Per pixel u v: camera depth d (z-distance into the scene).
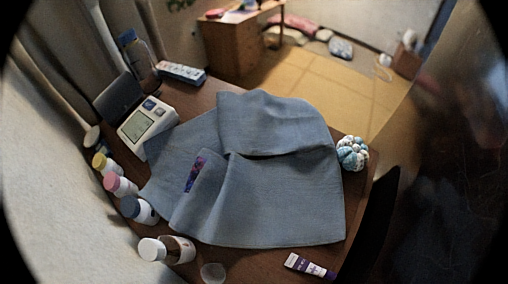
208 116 0.416
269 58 2.162
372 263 0.195
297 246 0.260
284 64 2.083
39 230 0.061
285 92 1.802
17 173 0.068
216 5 1.522
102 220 0.199
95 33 0.359
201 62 1.838
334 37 2.613
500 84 0.054
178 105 0.446
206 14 1.346
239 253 0.259
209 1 1.410
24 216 0.052
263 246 0.261
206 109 0.433
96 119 0.487
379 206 0.292
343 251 0.247
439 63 0.192
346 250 0.247
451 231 0.083
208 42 1.645
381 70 2.125
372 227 0.272
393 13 1.678
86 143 0.372
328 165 0.317
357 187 0.313
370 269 0.188
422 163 0.199
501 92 0.053
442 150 0.153
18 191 0.059
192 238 0.272
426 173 0.178
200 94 0.464
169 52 1.385
